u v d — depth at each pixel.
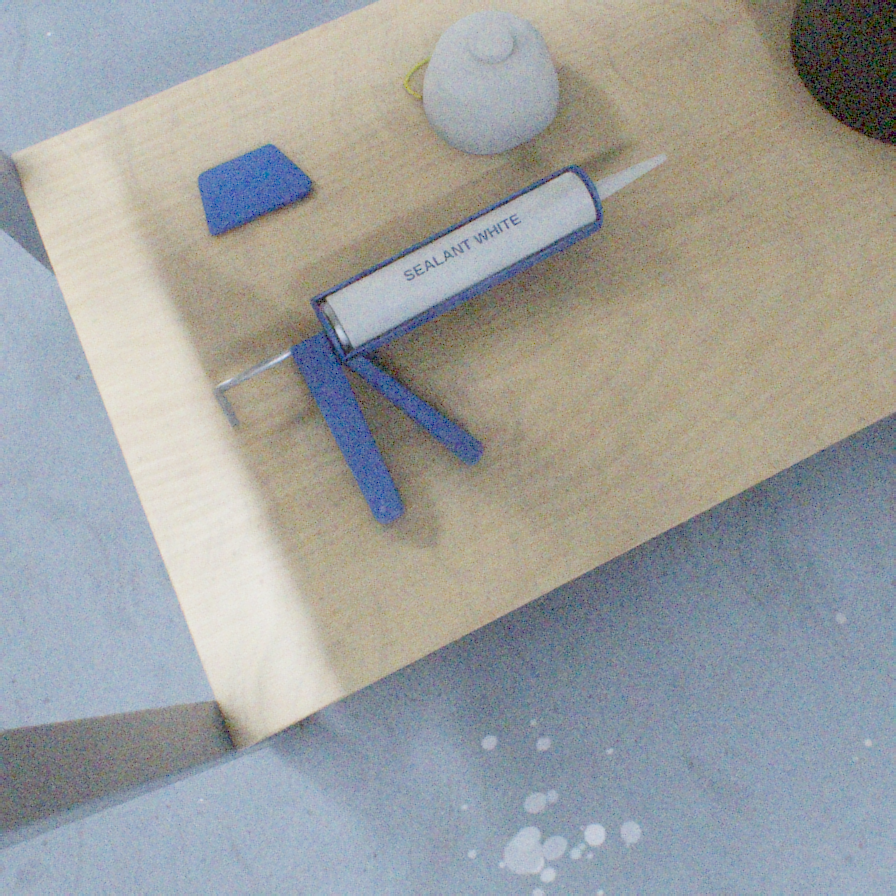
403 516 0.552
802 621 0.717
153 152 0.645
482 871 0.665
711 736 0.691
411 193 0.627
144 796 0.690
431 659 0.716
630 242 0.609
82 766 0.336
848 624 0.715
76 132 0.653
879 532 0.738
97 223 0.627
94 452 0.782
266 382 0.584
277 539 0.550
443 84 0.602
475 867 0.666
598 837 0.670
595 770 0.686
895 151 0.626
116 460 0.779
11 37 0.935
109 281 0.612
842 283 0.594
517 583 0.536
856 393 0.569
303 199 0.628
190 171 0.639
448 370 0.583
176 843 0.678
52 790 0.308
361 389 0.580
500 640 0.719
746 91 0.646
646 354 0.582
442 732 0.698
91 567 0.749
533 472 0.559
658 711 0.698
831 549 0.735
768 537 0.740
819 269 0.598
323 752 0.696
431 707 0.704
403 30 0.674
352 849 0.673
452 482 0.558
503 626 0.723
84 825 0.684
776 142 0.632
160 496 0.561
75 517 0.764
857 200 0.614
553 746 0.692
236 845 0.676
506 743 0.694
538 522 0.548
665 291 0.596
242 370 0.587
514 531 0.547
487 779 0.686
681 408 0.569
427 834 0.675
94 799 0.334
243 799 0.687
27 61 0.924
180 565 0.546
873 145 0.628
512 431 0.568
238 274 0.611
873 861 0.659
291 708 0.517
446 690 0.708
